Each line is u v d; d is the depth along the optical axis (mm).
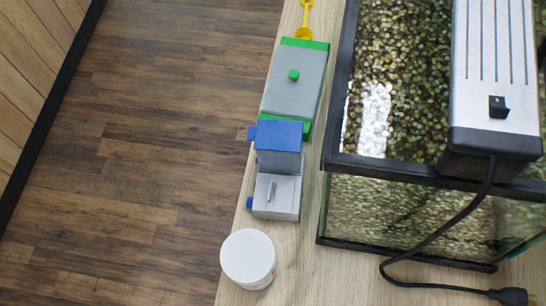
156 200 1702
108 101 1911
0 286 1608
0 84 1568
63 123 1882
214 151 1771
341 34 505
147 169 1760
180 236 1635
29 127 1744
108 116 1879
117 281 1587
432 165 437
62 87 1916
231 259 622
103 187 1742
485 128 372
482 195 380
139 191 1723
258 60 1941
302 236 726
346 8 520
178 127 1830
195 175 1734
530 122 371
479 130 371
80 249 1644
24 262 1639
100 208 1706
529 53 400
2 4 1527
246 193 765
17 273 1624
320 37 893
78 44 1984
